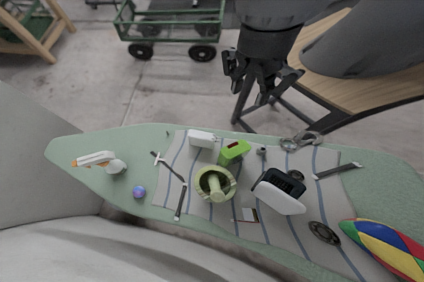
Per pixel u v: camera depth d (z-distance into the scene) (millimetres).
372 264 525
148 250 790
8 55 2540
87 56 2322
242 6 278
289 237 542
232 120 1558
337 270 521
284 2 246
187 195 616
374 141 1432
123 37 1916
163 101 1838
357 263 525
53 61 2316
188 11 1974
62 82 2163
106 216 1412
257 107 1519
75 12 2835
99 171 698
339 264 524
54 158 751
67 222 988
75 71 2222
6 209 771
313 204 567
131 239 893
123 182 666
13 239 702
